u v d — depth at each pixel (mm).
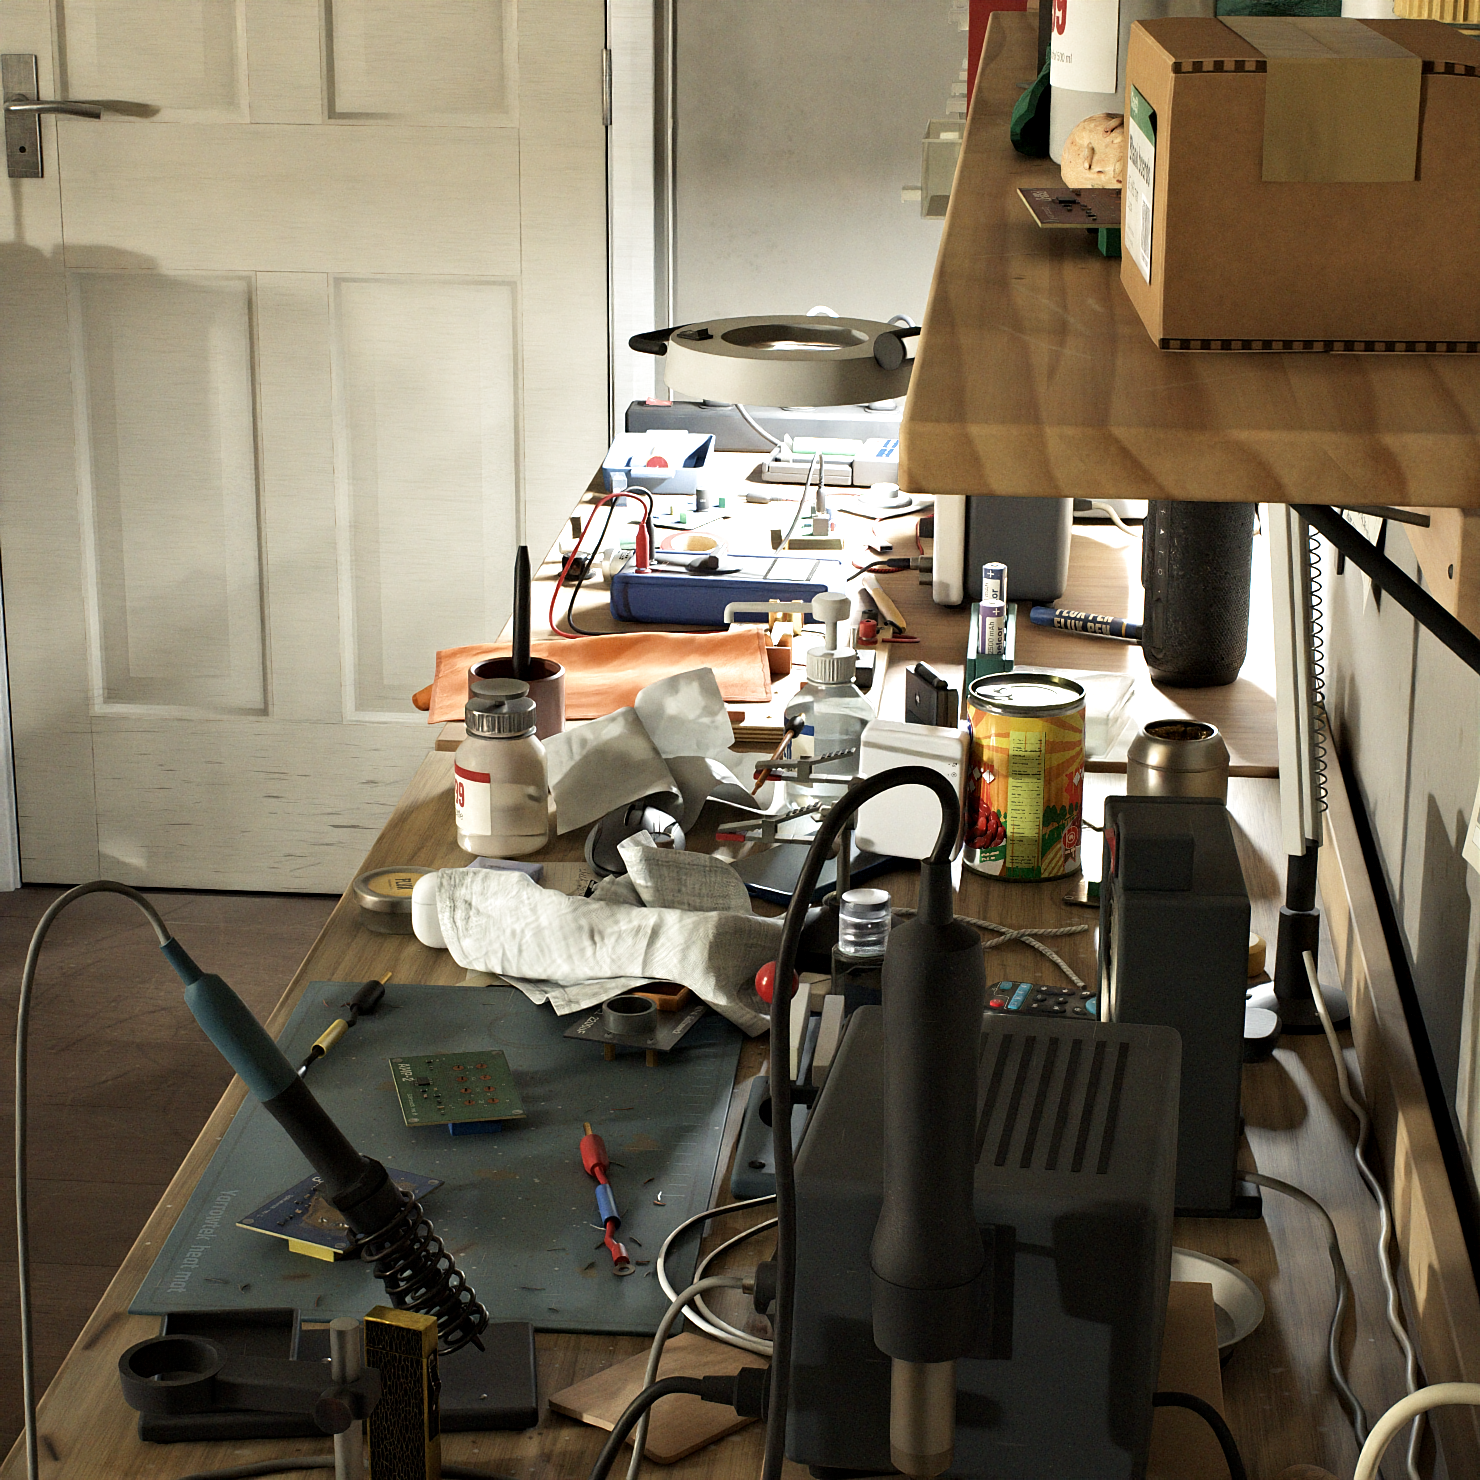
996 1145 1175
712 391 1902
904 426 870
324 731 4214
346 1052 1754
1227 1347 1415
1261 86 940
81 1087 3702
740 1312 1480
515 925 1844
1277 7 1453
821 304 3987
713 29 3900
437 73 3951
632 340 1991
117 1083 3713
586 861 2053
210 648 4198
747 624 2536
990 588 2488
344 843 4258
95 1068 3754
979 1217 1138
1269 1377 1424
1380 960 1747
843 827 1866
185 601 4182
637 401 3202
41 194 4036
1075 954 1905
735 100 3922
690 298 3999
